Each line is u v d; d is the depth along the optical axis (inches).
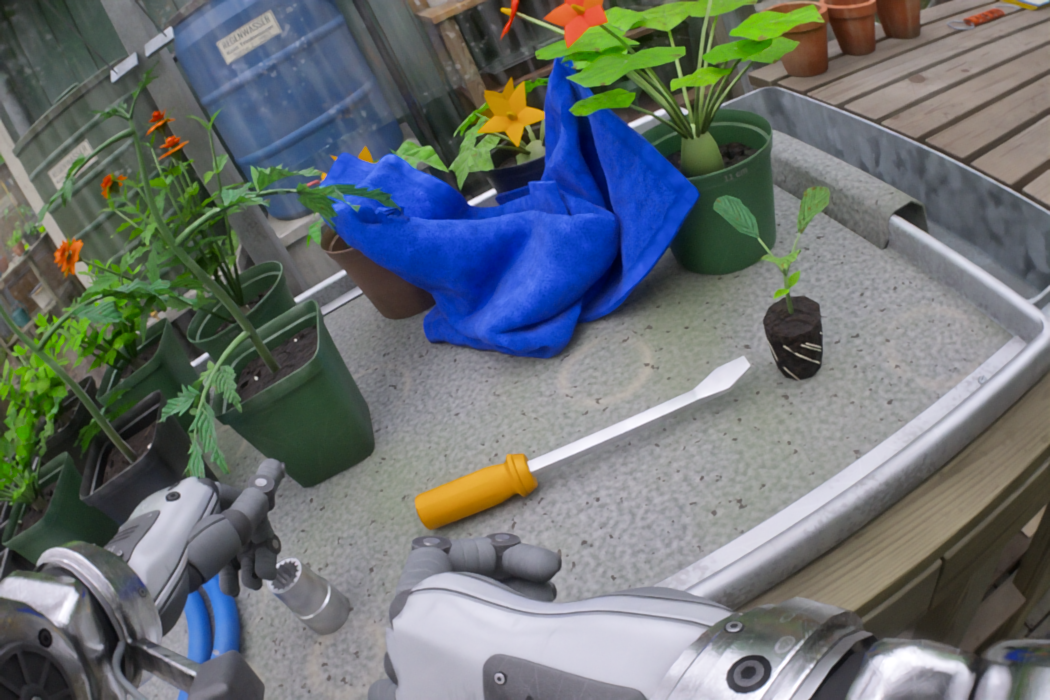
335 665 12.98
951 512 10.41
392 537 15.39
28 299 184.89
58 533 16.33
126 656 7.25
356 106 78.33
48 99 79.13
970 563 11.34
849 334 14.49
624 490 13.91
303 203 17.33
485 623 5.58
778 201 19.65
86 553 7.66
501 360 18.98
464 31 97.75
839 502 10.56
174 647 14.91
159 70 22.09
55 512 16.26
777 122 28.15
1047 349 10.58
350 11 90.52
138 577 8.35
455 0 83.30
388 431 18.53
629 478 14.10
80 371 139.61
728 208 13.10
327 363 16.43
